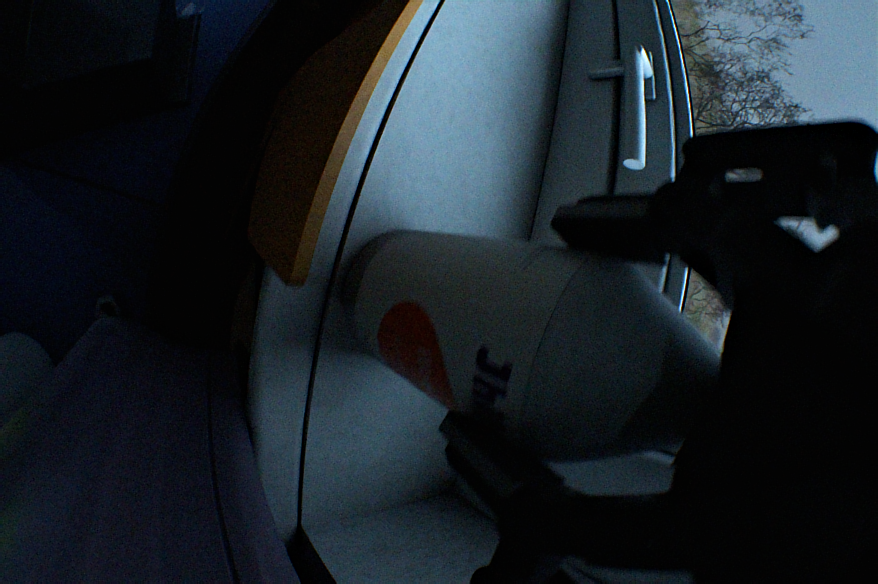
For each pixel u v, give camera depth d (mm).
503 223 233
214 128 675
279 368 134
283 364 136
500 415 79
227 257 465
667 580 91
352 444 169
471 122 196
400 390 190
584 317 70
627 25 217
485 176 213
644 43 203
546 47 246
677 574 89
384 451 187
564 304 74
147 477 54
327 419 156
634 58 172
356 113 93
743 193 59
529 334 75
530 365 72
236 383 155
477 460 69
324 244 144
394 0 107
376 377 176
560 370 67
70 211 109
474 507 223
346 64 115
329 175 92
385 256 136
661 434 59
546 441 70
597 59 234
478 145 204
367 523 172
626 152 175
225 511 67
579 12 257
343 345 159
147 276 182
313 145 106
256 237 141
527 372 72
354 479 172
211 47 176
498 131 215
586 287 74
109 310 151
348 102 93
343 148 93
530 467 68
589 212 85
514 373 75
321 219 93
